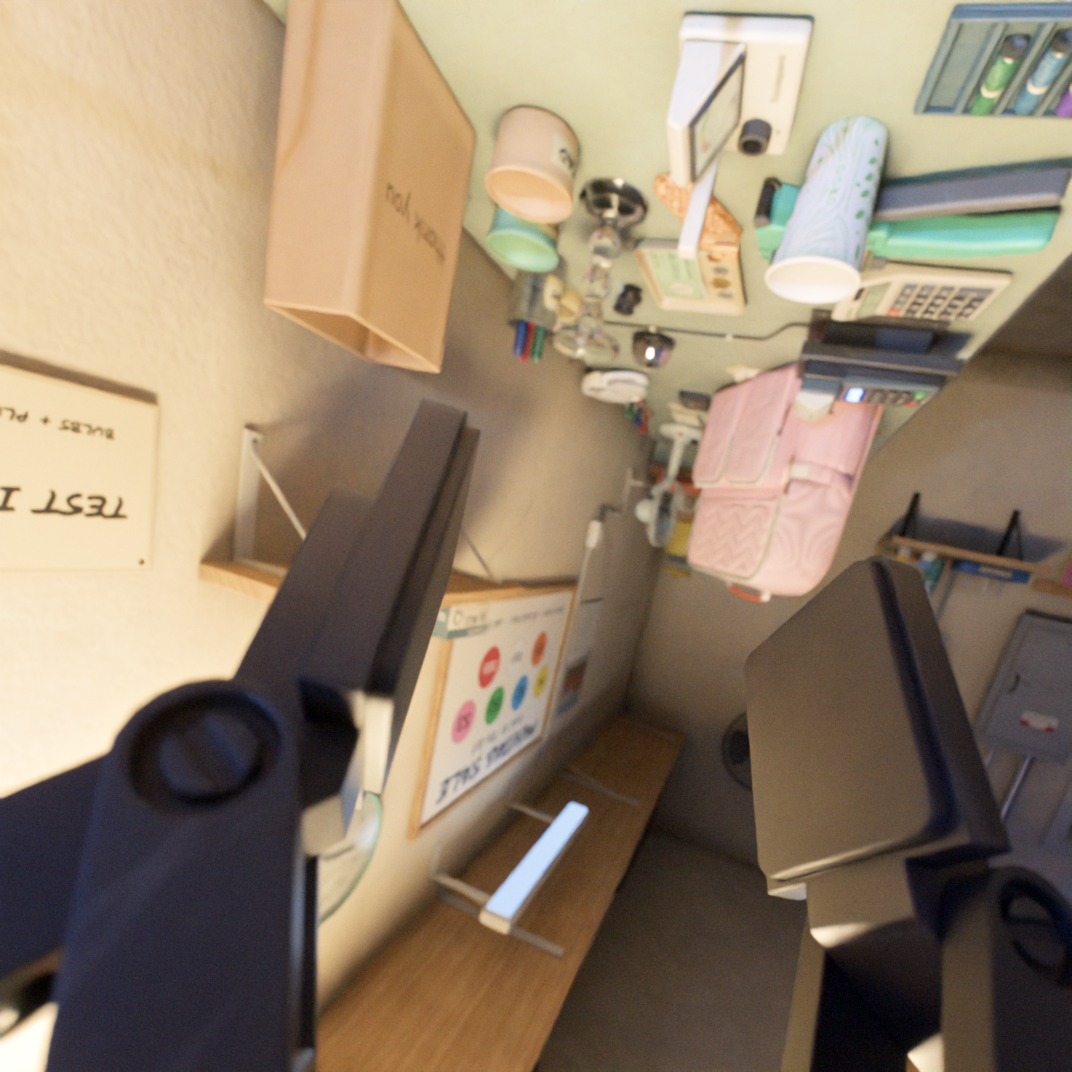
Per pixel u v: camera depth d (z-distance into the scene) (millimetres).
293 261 483
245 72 481
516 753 1670
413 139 488
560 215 588
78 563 464
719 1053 1911
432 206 534
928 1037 61
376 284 494
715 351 1027
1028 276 597
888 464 2654
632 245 719
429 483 55
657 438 2010
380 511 52
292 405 619
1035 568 2245
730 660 3043
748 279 738
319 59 447
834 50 393
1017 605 2561
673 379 1260
